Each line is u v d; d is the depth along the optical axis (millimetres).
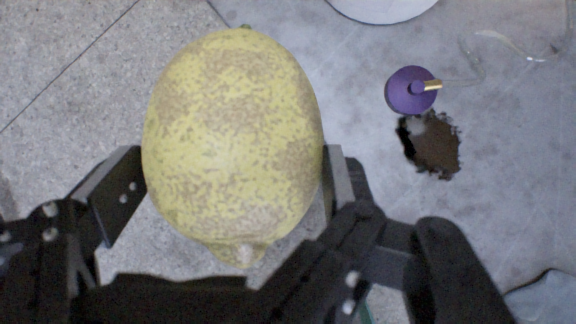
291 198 114
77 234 88
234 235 113
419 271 82
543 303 334
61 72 1351
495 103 346
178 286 71
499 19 343
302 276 65
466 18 346
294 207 118
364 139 360
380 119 358
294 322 56
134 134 1329
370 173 361
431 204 356
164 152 109
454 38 348
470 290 66
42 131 1368
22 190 1386
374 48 356
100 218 104
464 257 73
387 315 1255
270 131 109
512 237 349
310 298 60
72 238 80
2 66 1377
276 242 1287
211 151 105
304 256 69
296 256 69
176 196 109
